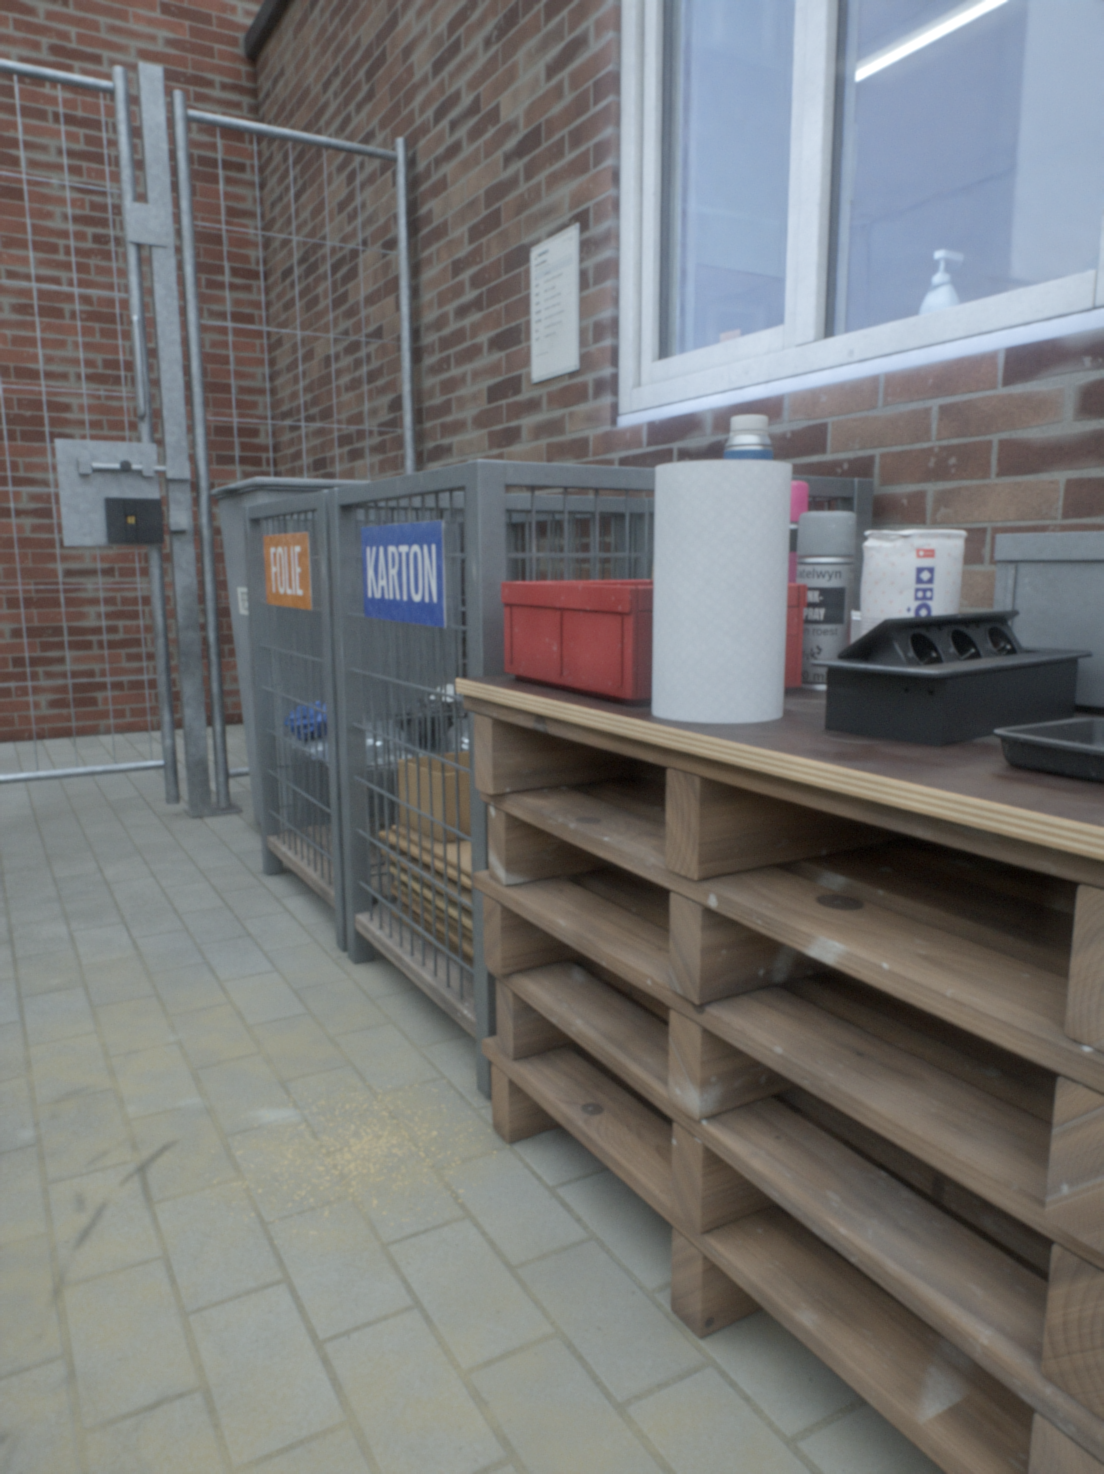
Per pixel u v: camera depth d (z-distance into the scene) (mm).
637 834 1074
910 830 701
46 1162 1311
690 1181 987
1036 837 597
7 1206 1221
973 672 814
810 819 973
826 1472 862
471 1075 1528
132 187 2737
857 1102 780
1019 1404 785
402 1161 1310
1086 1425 628
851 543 1147
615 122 2218
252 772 2923
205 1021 1710
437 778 1754
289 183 4183
